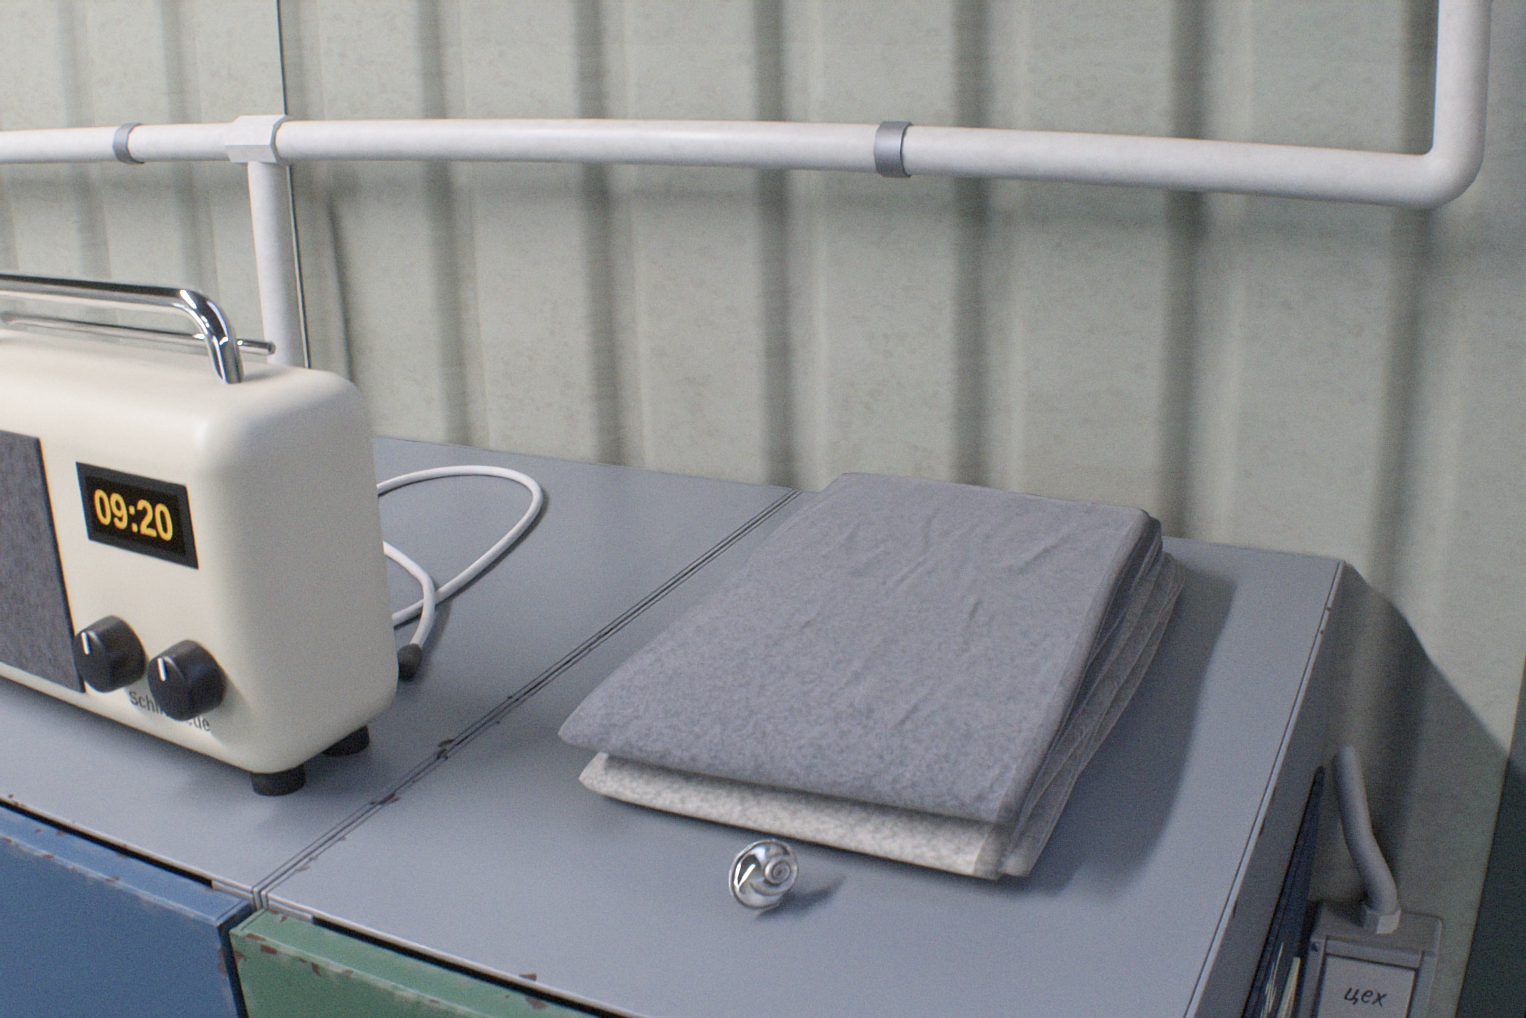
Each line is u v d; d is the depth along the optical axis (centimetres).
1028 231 81.0
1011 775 51.9
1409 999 80.7
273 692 55.8
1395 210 72.6
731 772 54.1
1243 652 68.8
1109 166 72.9
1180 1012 45.2
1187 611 73.2
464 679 68.4
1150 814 56.2
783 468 92.5
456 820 57.0
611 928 50.5
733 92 85.6
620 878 53.3
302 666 56.6
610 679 59.7
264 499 54.0
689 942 49.7
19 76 109.6
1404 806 81.6
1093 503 76.2
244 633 54.8
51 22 106.5
